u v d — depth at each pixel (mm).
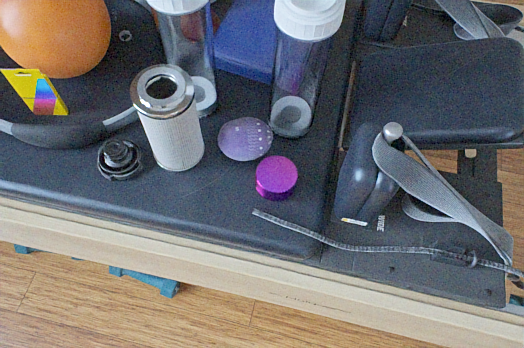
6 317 1055
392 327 732
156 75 544
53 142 645
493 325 621
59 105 679
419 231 656
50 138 637
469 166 730
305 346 1036
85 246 719
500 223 664
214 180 657
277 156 638
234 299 1081
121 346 1029
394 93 697
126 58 755
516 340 615
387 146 508
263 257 664
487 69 658
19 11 597
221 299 1080
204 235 631
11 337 1035
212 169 665
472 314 628
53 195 645
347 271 632
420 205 675
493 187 691
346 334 1050
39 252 1126
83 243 702
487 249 645
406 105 677
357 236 650
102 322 1052
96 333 1041
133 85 540
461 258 627
